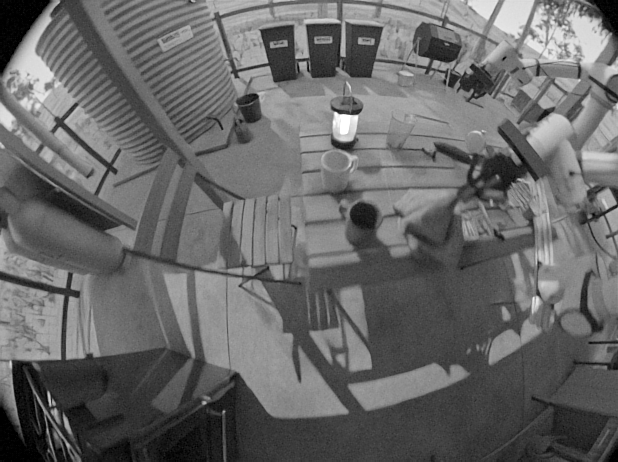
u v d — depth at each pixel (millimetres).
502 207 493
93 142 2386
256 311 1073
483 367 866
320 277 429
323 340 1009
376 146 590
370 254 448
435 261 432
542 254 422
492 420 685
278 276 1155
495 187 264
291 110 1840
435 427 743
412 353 957
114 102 786
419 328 1013
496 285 1081
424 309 1056
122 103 839
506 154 229
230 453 580
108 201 1484
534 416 592
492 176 265
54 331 812
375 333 1017
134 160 1569
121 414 236
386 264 437
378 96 1986
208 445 450
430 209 368
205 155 1609
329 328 1036
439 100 2066
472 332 972
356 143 594
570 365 677
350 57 1933
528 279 1075
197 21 816
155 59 769
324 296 1107
